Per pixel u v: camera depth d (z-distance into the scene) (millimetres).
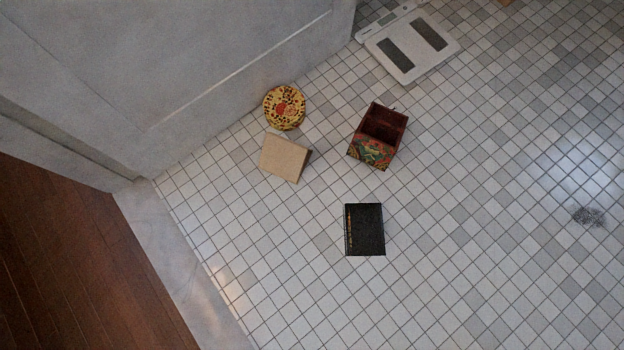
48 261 936
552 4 1209
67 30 506
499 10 1204
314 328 869
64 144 724
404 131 1051
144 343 863
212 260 929
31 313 891
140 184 1002
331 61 1143
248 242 944
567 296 884
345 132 1053
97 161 837
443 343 852
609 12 1193
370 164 958
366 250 868
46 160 727
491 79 1110
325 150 1035
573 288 891
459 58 1138
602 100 1078
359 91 1102
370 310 880
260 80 963
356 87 1107
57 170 773
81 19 507
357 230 886
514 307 878
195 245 944
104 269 926
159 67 683
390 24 1169
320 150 1035
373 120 965
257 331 868
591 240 931
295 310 884
